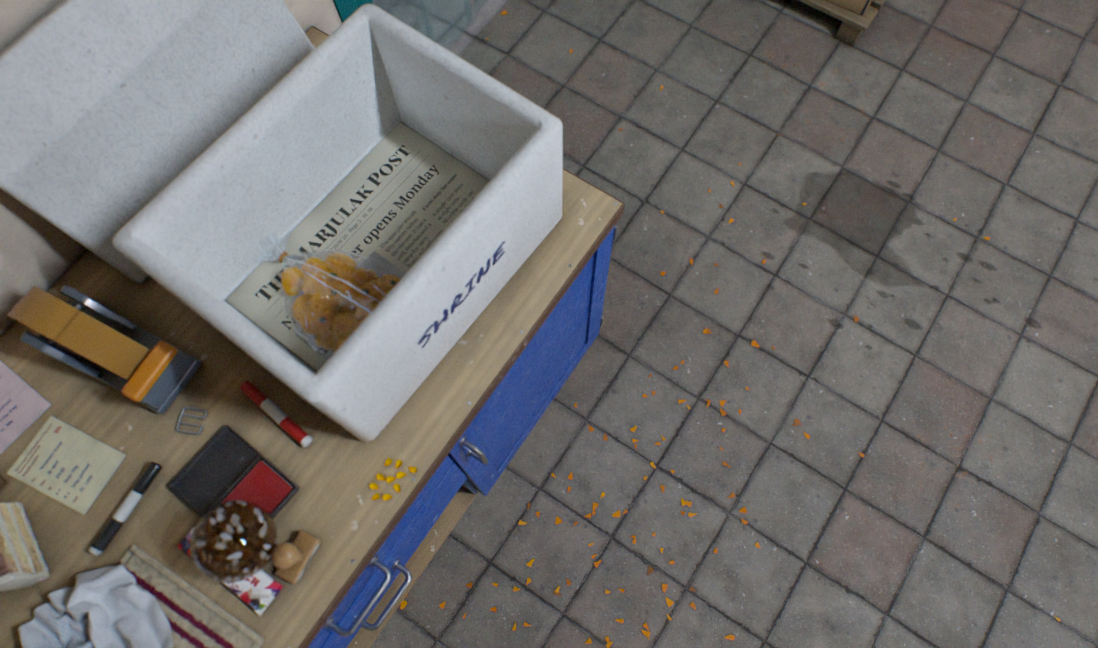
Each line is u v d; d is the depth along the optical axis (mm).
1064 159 2057
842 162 2056
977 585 1664
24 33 878
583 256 1134
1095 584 1665
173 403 1054
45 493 1008
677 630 1634
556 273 1123
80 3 901
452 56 961
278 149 994
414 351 956
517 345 1082
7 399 1055
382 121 1159
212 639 940
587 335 1657
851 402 1814
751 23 2230
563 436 1788
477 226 885
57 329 961
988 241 1968
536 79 2159
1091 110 2113
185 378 1049
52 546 985
